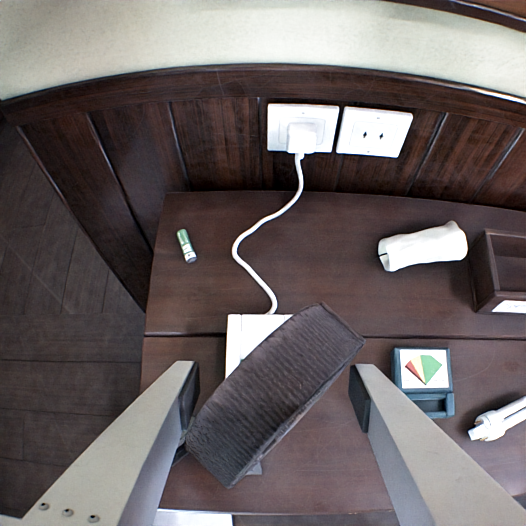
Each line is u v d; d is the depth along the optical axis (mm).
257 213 608
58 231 1377
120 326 1324
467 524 82
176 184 609
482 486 95
